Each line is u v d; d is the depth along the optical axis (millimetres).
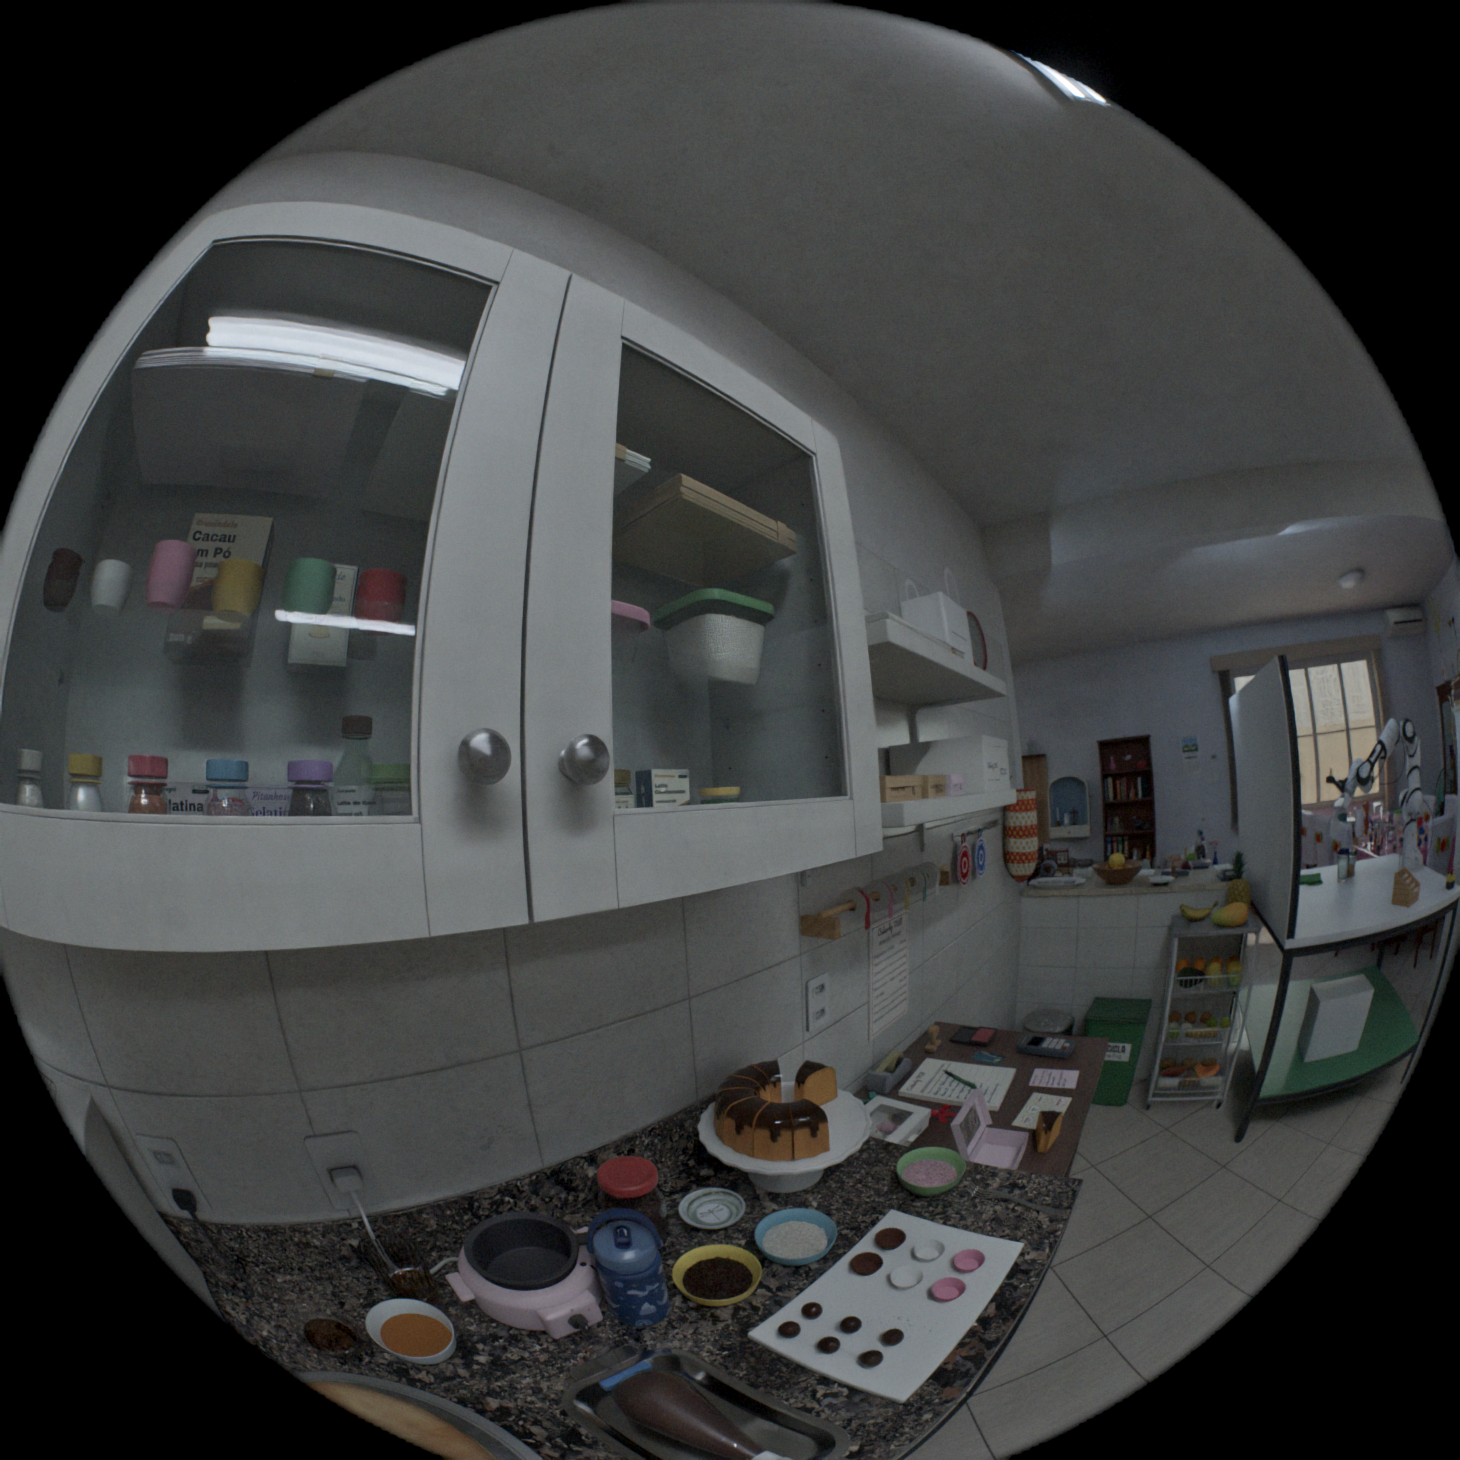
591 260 786
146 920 152
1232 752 3705
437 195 505
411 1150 460
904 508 1703
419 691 298
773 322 1211
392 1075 472
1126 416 1381
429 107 272
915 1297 364
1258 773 1519
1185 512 1694
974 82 255
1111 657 4737
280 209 136
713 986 853
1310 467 1092
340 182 332
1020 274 887
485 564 331
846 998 1136
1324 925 950
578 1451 122
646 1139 702
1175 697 4226
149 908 155
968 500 2208
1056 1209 454
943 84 301
